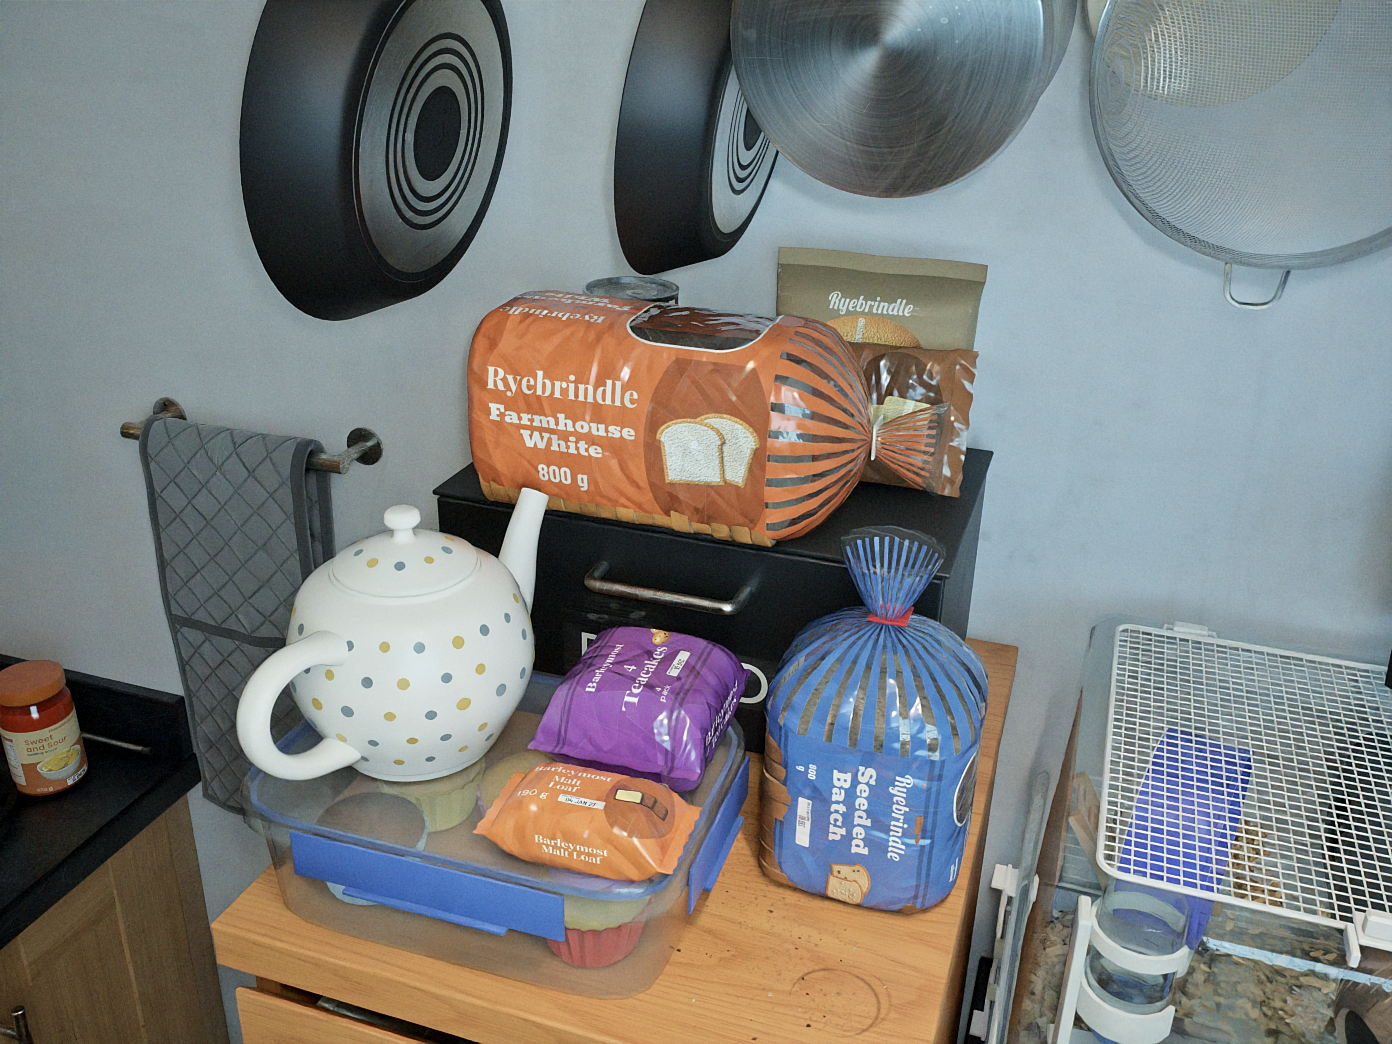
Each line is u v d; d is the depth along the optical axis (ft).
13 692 4.190
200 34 3.504
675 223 2.512
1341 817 3.115
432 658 2.125
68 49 3.662
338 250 2.560
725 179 2.572
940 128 2.041
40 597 4.597
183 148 3.664
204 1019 5.059
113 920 4.461
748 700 2.782
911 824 2.278
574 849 2.022
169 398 4.033
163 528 3.954
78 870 4.144
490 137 2.979
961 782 2.313
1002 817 3.632
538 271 3.446
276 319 3.788
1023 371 3.121
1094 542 3.230
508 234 3.433
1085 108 2.849
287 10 2.342
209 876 4.893
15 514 4.473
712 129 2.390
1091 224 2.939
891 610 2.282
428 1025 2.242
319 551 3.912
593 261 3.382
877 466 2.850
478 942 2.307
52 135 3.796
